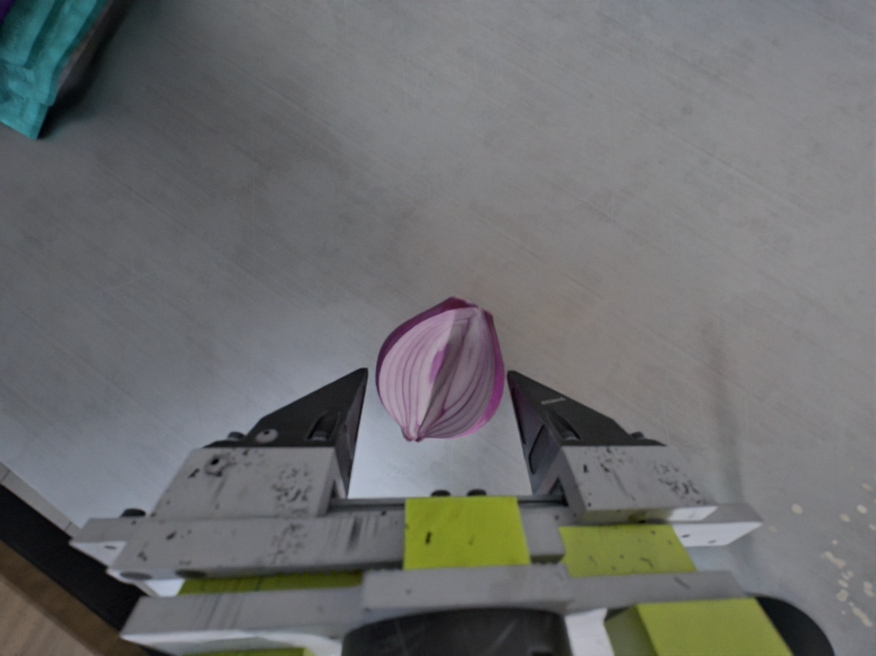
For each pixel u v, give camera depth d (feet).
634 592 0.238
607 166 0.669
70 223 0.737
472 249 0.676
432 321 0.495
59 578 0.756
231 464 0.293
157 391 0.699
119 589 0.798
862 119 0.644
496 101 0.693
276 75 0.728
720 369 0.631
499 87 0.694
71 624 0.696
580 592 0.236
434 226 0.684
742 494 0.615
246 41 0.738
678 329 0.641
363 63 0.717
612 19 0.688
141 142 0.739
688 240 0.650
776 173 0.648
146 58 0.751
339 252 0.694
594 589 0.238
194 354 0.699
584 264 0.660
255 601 0.217
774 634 0.215
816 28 0.661
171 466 0.687
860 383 0.614
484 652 0.186
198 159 0.727
